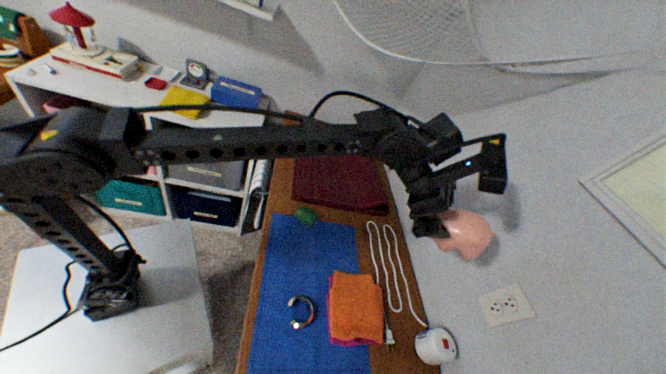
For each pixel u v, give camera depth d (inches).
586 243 16.48
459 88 31.91
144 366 21.07
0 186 9.03
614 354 14.12
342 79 43.27
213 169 41.56
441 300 27.07
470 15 30.51
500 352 20.09
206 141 10.90
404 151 13.46
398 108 46.87
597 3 18.90
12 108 45.47
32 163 8.60
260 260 25.32
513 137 23.26
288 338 21.52
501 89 25.72
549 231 18.72
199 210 50.63
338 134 12.60
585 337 15.47
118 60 35.20
